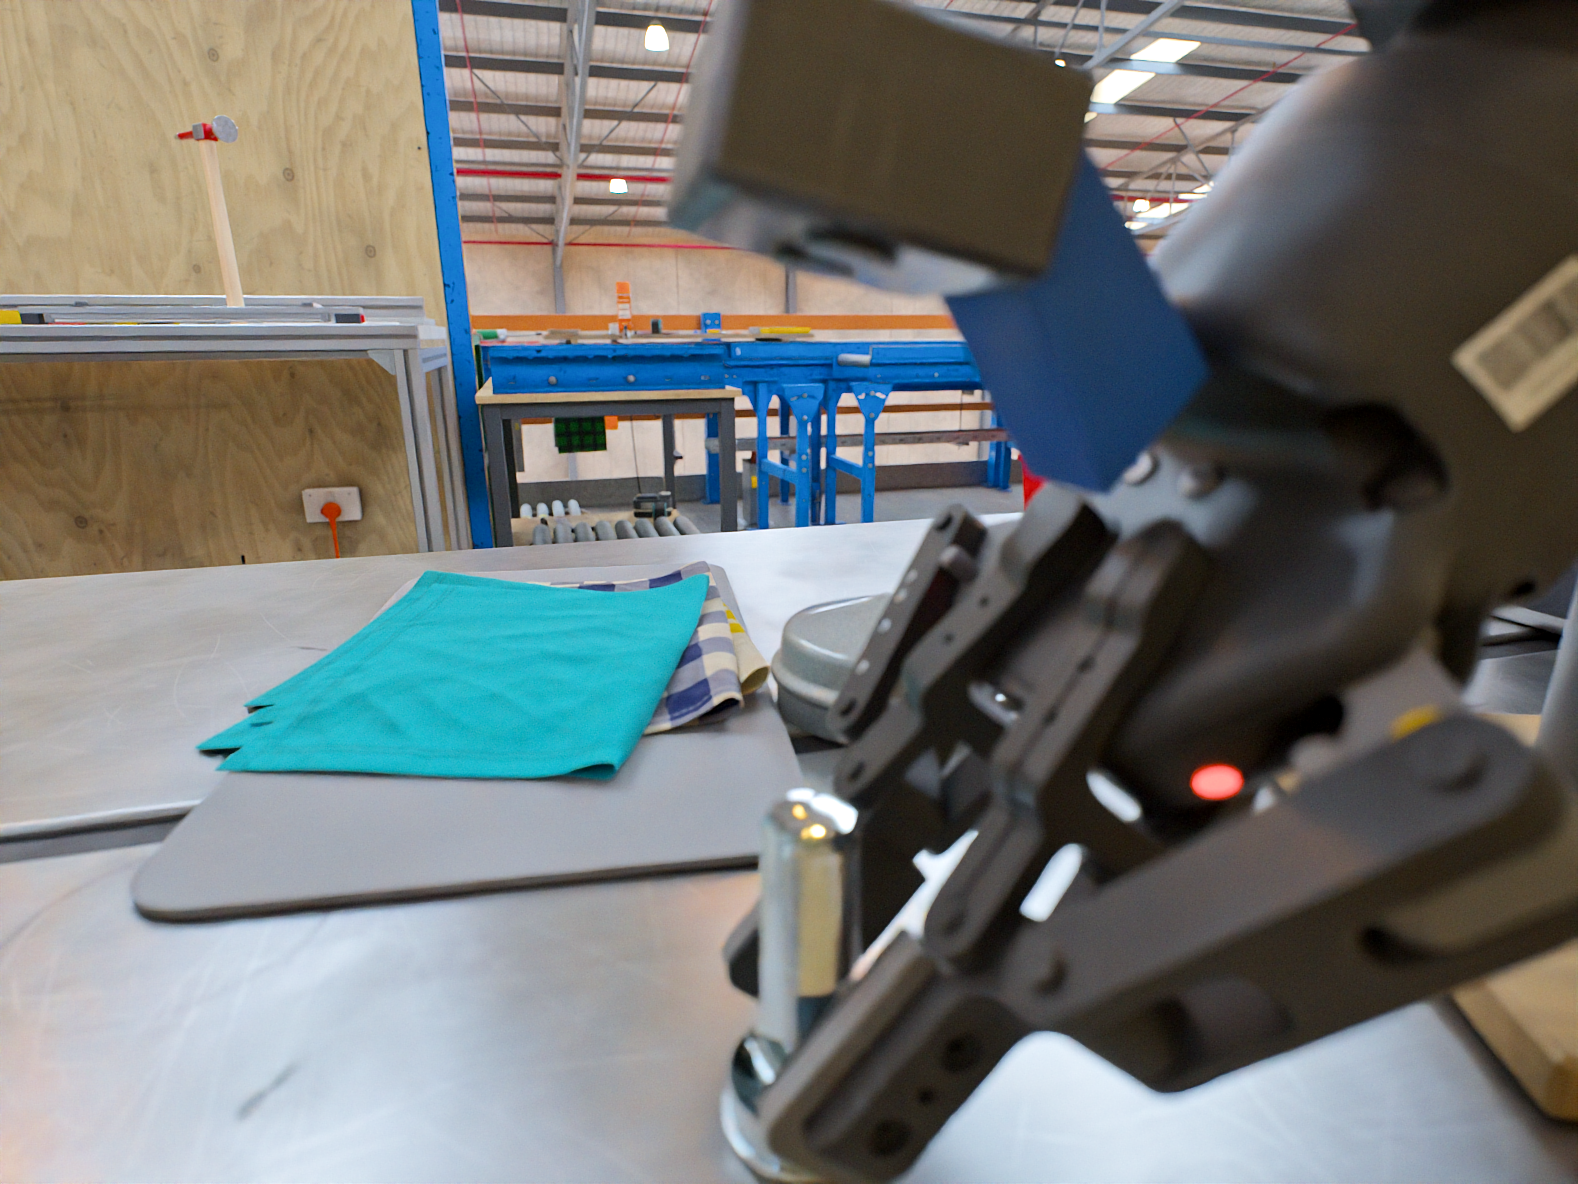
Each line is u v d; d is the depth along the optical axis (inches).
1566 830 3.07
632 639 13.28
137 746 11.37
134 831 9.70
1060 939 4.06
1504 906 3.25
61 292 71.60
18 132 68.06
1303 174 4.52
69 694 13.05
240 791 9.97
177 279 73.51
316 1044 6.57
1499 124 4.05
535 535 93.58
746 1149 5.60
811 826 5.17
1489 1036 6.39
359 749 10.63
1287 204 4.49
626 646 12.97
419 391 57.36
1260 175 4.76
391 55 73.27
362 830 9.16
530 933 7.77
